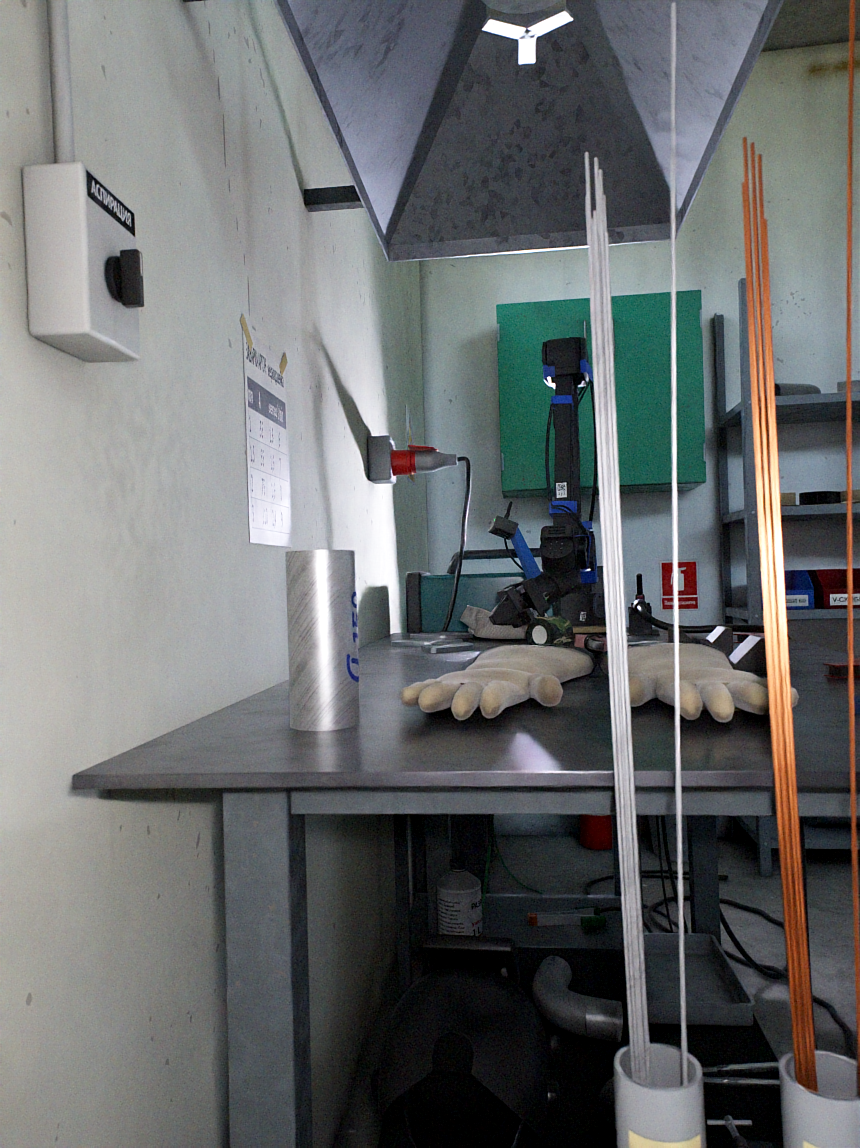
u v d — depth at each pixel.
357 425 1.983
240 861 0.641
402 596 2.613
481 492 3.335
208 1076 0.985
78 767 0.720
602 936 2.110
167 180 0.946
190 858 0.947
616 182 1.548
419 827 2.433
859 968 0.462
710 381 3.239
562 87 1.417
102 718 0.762
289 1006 0.637
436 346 3.357
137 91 0.881
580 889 2.735
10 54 0.664
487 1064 1.079
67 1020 0.697
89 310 0.663
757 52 1.047
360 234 2.103
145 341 0.874
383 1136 1.219
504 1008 1.135
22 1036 0.637
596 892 2.706
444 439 3.352
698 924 1.769
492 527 1.502
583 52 1.373
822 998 2.024
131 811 0.812
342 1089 1.637
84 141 0.769
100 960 0.750
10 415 0.641
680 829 0.471
